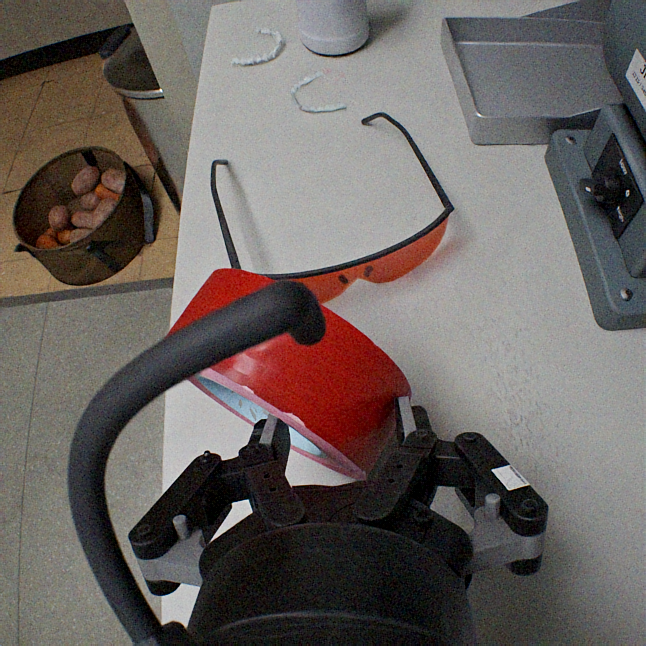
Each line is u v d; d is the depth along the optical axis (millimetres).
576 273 360
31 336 1383
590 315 346
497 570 287
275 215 403
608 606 268
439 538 144
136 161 1605
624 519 289
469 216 387
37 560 1130
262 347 220
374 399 234
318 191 409
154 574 159
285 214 403
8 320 1415
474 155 411
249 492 206
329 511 165
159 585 161
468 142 417
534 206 386
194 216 411
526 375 334
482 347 345
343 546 111
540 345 341
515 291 359
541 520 144
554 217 380
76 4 1679
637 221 299
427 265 373
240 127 447
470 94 394
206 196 418
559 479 305
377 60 469
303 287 65
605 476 301
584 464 306
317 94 455
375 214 395
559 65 447
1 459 1244
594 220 342
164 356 65
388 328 357
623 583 273
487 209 388
